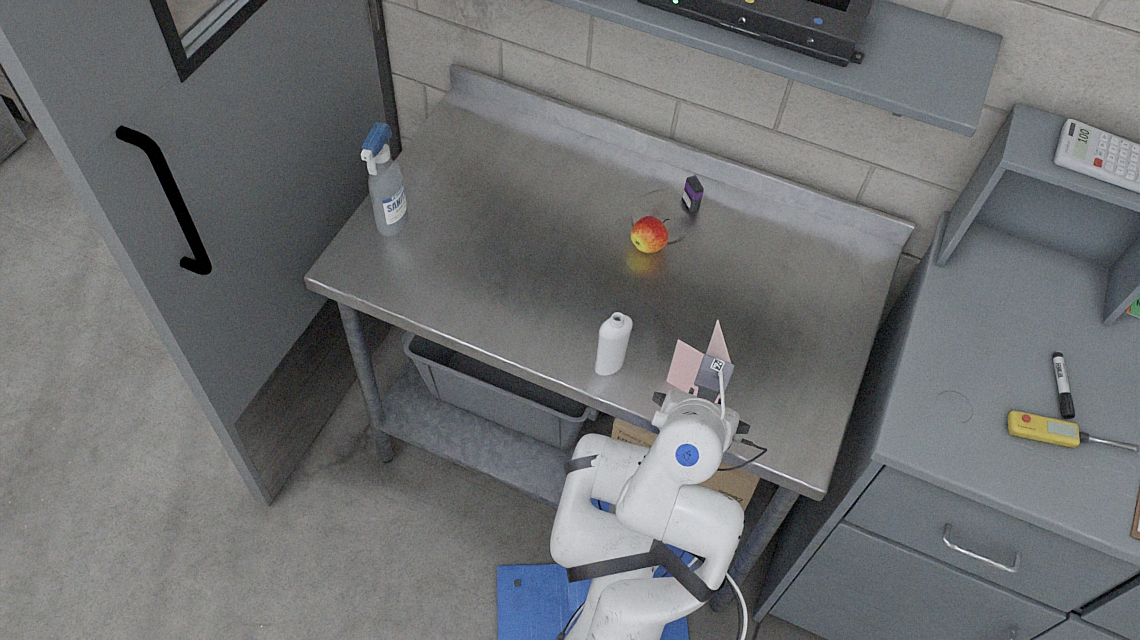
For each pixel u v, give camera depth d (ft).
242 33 5.172
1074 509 4.692
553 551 4.346
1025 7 4.674
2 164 9.963
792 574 6.552
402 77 7.088
